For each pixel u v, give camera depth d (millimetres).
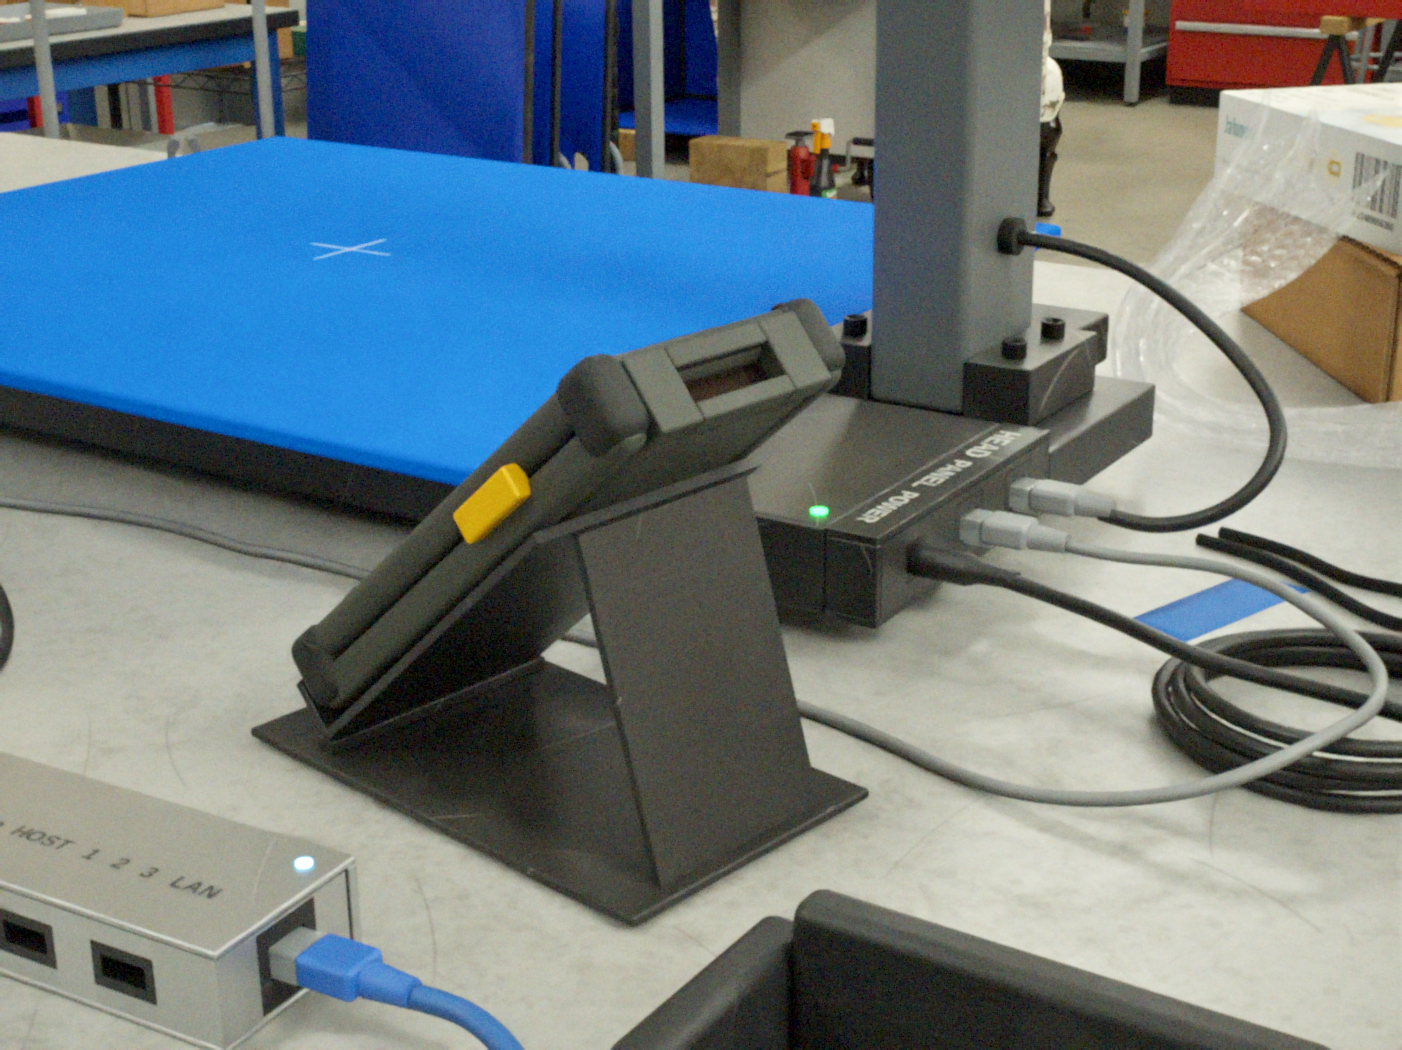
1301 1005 458
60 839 480
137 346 777
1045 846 527
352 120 3605
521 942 485
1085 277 1118
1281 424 658
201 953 436
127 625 670
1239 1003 459
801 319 502
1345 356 911
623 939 486
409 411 694
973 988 312
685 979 470
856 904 327
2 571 716
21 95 3348
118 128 4248
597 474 465
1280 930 487
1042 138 5395
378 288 862
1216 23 7116
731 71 4736
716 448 502
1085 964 474
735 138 4549
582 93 3597
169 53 3594
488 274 884
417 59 3498
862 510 633
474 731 582
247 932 442
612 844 519
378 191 1064
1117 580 699
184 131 6908
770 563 635
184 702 613
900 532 623
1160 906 498
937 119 719
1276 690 615
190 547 737
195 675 632
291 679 628
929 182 728
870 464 675
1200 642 623
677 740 505
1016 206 755
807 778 537
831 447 692
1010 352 740
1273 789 548
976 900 502
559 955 480
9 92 3327
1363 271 888
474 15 3412
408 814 540
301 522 761
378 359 757
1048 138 5404
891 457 681
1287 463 816
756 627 527
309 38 3621
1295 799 544
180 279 881
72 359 760
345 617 548
